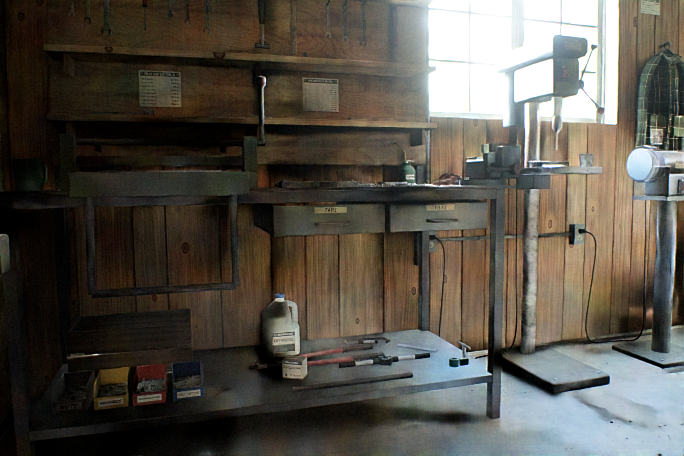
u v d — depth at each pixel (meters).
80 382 1.838
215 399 1.779
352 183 1.742
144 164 1.524
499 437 1.855
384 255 2.636
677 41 3.088
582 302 3.029
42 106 2.136
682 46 3.102
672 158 2.551
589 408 2.083
